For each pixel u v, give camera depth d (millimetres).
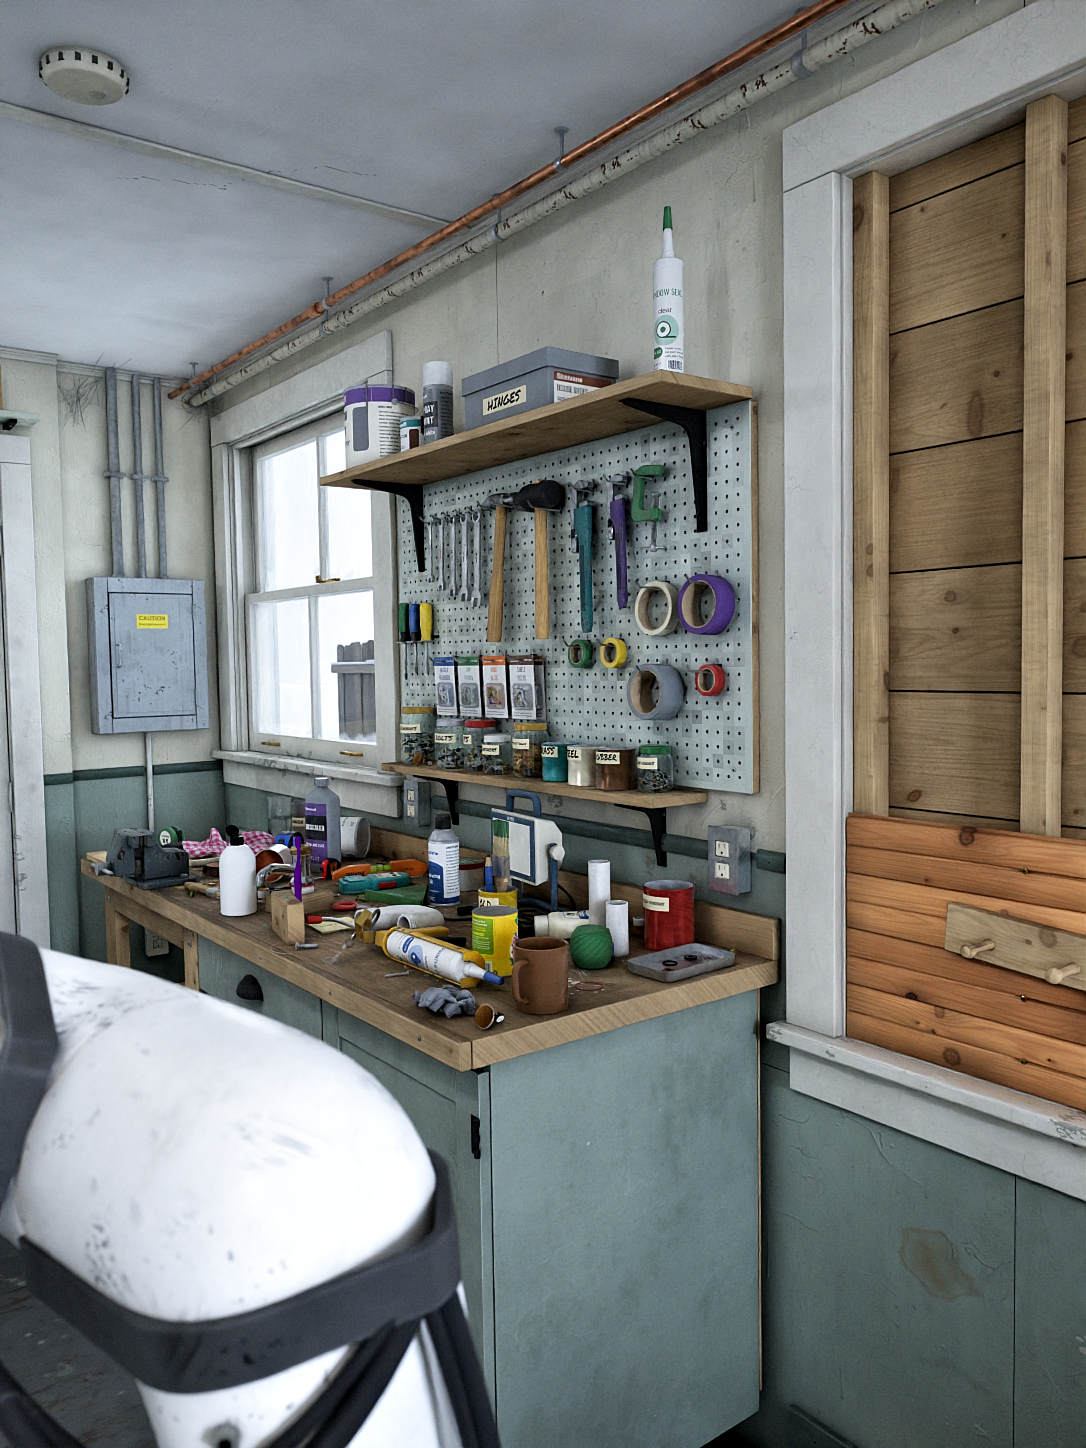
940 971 1626
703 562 1937
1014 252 1548
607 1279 1691
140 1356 232
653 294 1838
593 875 1960
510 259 2385
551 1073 1611
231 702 3726
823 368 1717
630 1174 1713
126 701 3553
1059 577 1506
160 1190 239
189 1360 226
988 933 1540
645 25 1684
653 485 2029
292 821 3191
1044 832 1509
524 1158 1586
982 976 1572
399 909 2107
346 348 2995
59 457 3430
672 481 1989
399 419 2545
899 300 1698
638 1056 1715
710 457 1913
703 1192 1814
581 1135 1650
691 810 2022
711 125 1815
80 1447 251
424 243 2379
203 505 3781
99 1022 293
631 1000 1661
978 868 1569
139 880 2569
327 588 3232
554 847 2066
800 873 1800
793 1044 1790
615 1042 1685
